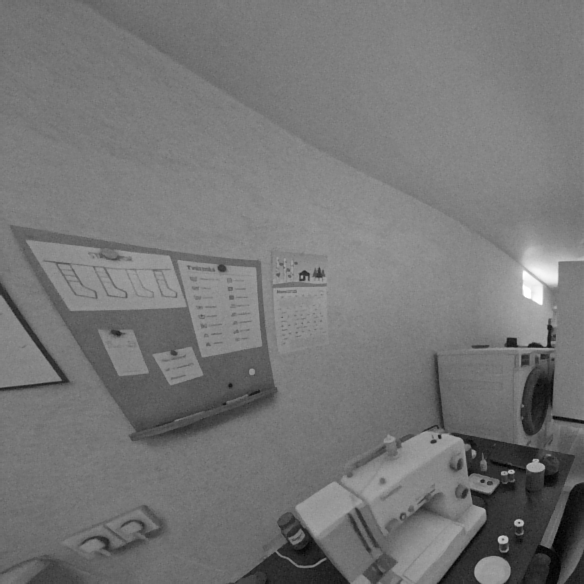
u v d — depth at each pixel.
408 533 0.484
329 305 0.588
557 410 1.407
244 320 0.281
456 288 1.312
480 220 1.072
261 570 0.292
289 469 0.572
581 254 1.682
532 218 1.074
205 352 0.198
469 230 1.188
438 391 1.431
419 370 1.224
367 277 0.701
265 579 0.276
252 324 0.312
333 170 0.271
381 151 0.297
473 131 0.308
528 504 0.740
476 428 1.400
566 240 1.409
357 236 0.542
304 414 0.619
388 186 0.505
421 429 1.346
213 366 0.229
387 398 1.046
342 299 0.634
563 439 2.976
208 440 0.248
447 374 1.305
